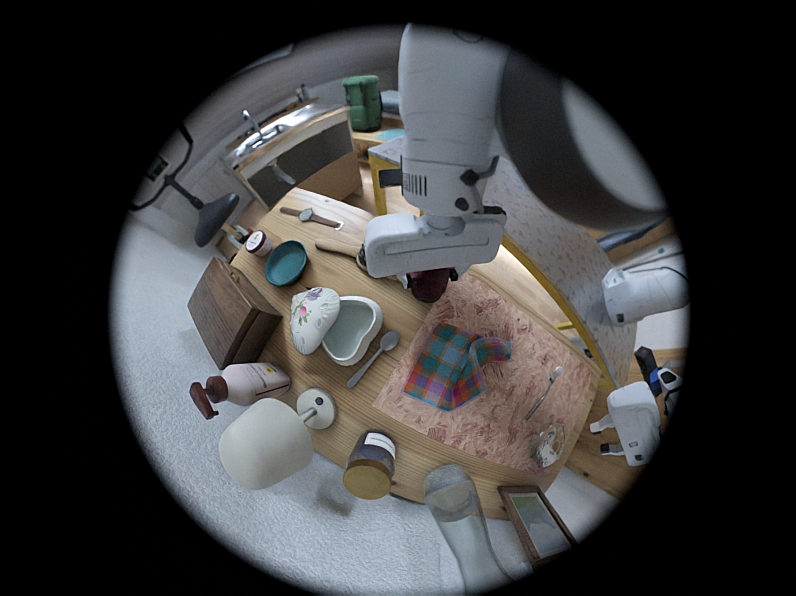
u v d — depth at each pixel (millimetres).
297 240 337
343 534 117
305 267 323
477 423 266
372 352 292
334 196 1151
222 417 172
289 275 312
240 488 98
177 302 263
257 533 61
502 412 269
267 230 345
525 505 172
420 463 250
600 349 271
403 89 61
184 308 279
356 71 952
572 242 326
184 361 180
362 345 258
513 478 234
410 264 219
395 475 244
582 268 310
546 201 51
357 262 312
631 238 591
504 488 220
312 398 256
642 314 186
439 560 103
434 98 58
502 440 256
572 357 288
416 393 277
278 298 309
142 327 118
